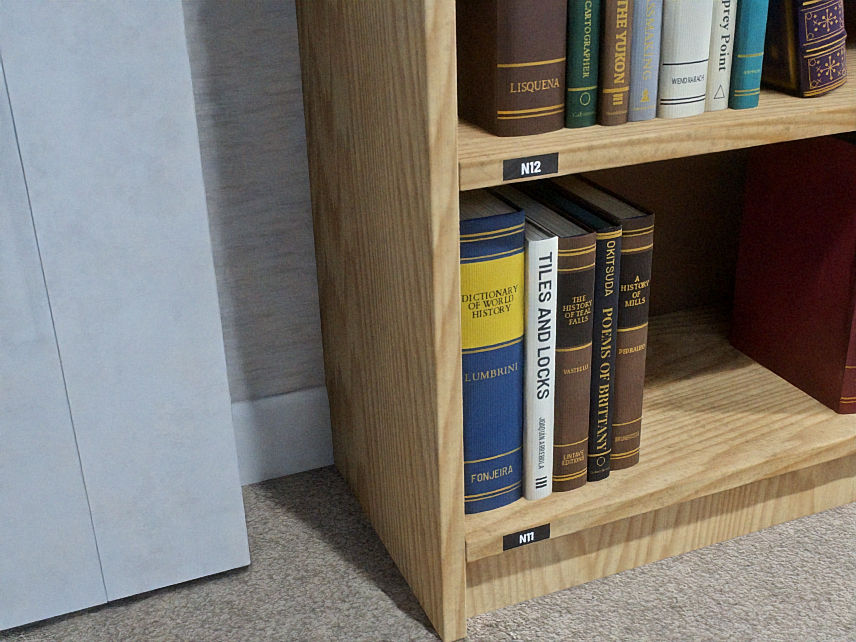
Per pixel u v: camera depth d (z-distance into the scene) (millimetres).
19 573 804
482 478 795
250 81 881
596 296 774
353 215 821
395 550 886
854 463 938
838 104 760
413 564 842
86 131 700
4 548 791
